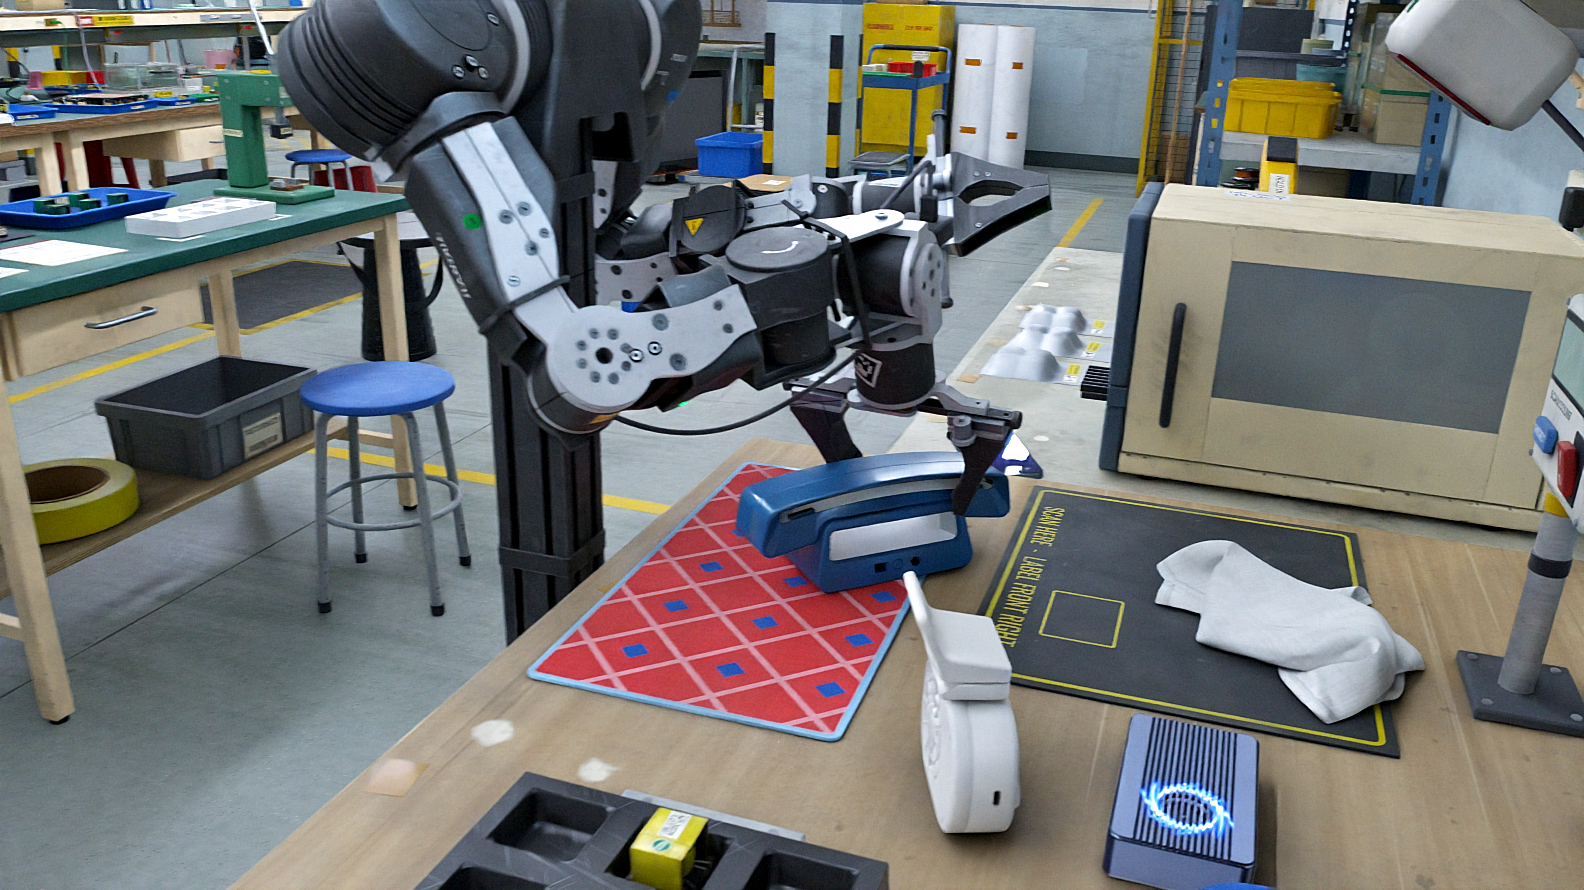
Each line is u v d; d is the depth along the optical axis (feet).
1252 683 2.533
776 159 19.099
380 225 8.834
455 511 8.629
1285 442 3.838
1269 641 2.581
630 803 1.996
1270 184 6.342
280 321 14.907
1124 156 30.342
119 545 8.928
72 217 7.484
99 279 6.450
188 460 8.448
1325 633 2.532
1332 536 3.255
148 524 7.830
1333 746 2.330
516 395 2.948
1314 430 3.796
